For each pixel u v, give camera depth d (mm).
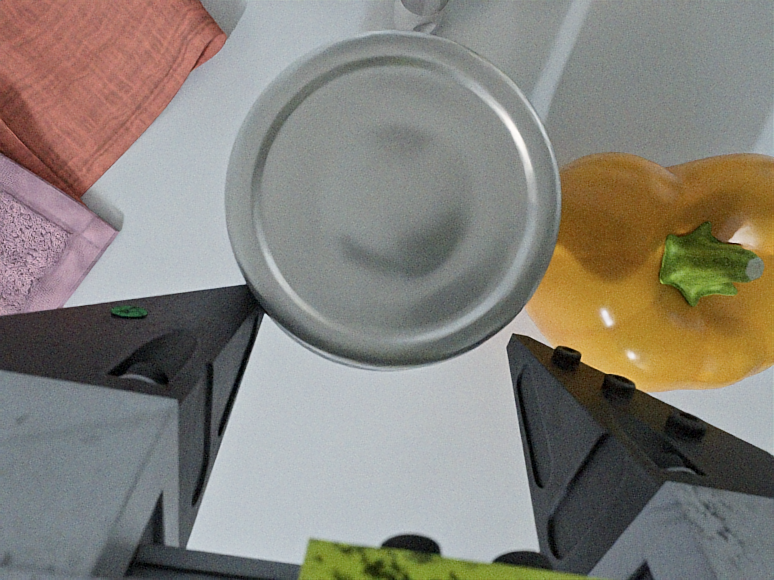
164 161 203
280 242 87
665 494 65
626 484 73
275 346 208
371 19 205
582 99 211
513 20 208
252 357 208
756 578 56
